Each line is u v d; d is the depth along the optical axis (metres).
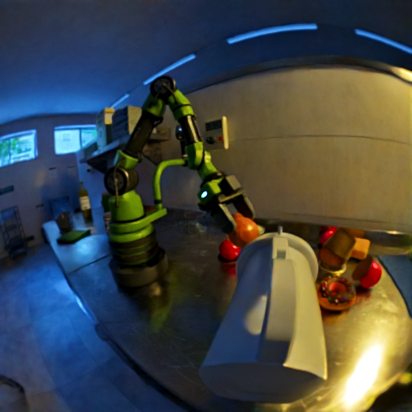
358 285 0.312
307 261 0.275
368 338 0.168
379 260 0.369
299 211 0.663
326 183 0.572
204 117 0.799
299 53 1.737
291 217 0.690
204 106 0.781
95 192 1.835
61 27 0.575
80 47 1.145
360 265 0.323
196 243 0.672
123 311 0.337
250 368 0.104
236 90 0.669
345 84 0.408
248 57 2.075
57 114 2.841
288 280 0.127
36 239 2.871
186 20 1.195
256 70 0.582
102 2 0.522
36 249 2.596
